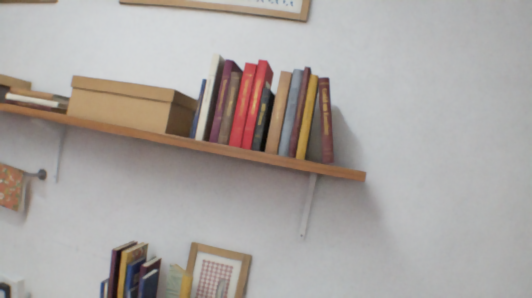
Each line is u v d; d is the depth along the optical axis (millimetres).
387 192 1133
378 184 1137
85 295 1246
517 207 1079
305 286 1156
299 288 1159
